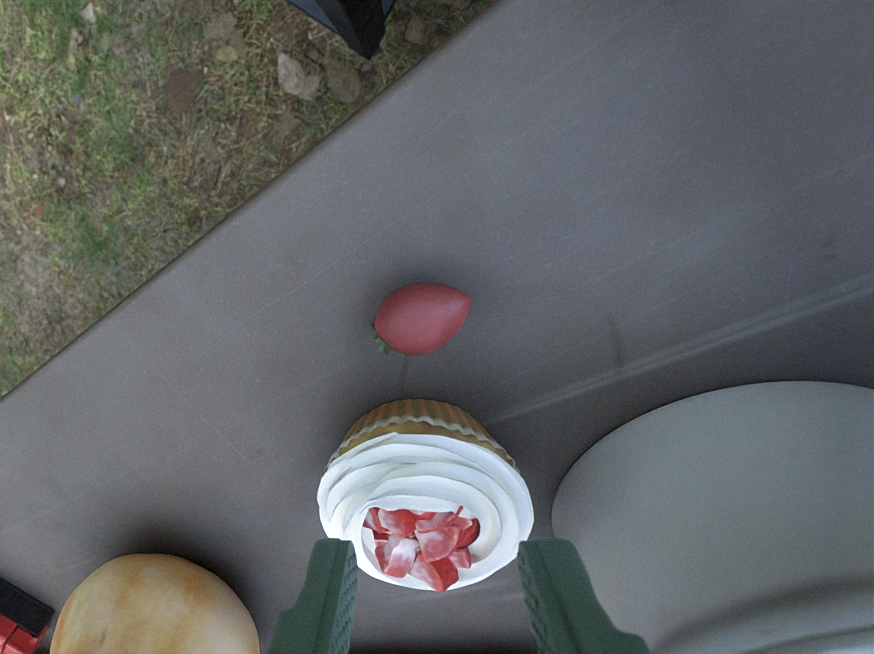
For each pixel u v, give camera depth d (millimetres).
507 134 132
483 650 237
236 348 194
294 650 108
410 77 133
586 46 119
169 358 208
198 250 178
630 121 123
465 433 155
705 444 135
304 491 222
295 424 204
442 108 134
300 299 175
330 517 177
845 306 128
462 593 223
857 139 112
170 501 255
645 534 132
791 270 128
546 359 159
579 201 135
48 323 1273
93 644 218
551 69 123
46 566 332
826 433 120
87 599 240
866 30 104
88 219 1079
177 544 272
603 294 144
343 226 158
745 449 126
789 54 109
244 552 257
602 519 149
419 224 150
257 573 263
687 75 116
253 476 227
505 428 175
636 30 115
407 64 762
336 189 153
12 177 1089
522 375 164
